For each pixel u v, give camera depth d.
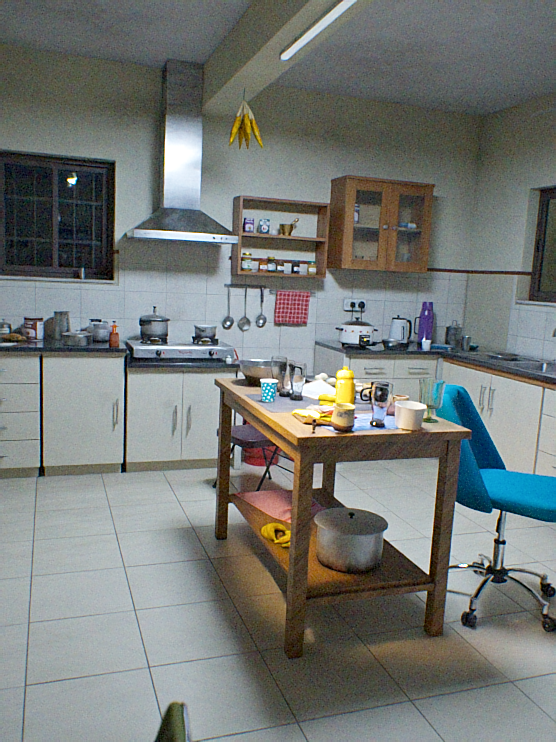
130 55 4.334
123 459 4.638
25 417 4.117
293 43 3.093
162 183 4.540
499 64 4.140
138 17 3.663
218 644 2.461
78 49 4.266
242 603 2.774
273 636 2.535
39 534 3.368
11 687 2.155
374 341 5.449
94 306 4.673
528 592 2.746
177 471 4.528
